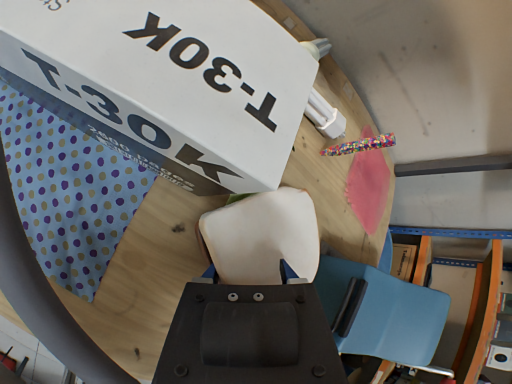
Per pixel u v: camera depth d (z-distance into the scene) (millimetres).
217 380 54
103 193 139
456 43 166
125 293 144
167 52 59
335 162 329
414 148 458
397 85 341
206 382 53
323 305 213
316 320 86
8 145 76
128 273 149
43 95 68
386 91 373
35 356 374
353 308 175
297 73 99
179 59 62
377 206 437
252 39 82
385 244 728
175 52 60
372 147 223
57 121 108
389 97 382
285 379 56
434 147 405
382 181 462
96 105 63
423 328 157
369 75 365
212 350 62
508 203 298
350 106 382
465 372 278
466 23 121
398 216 803
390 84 350
